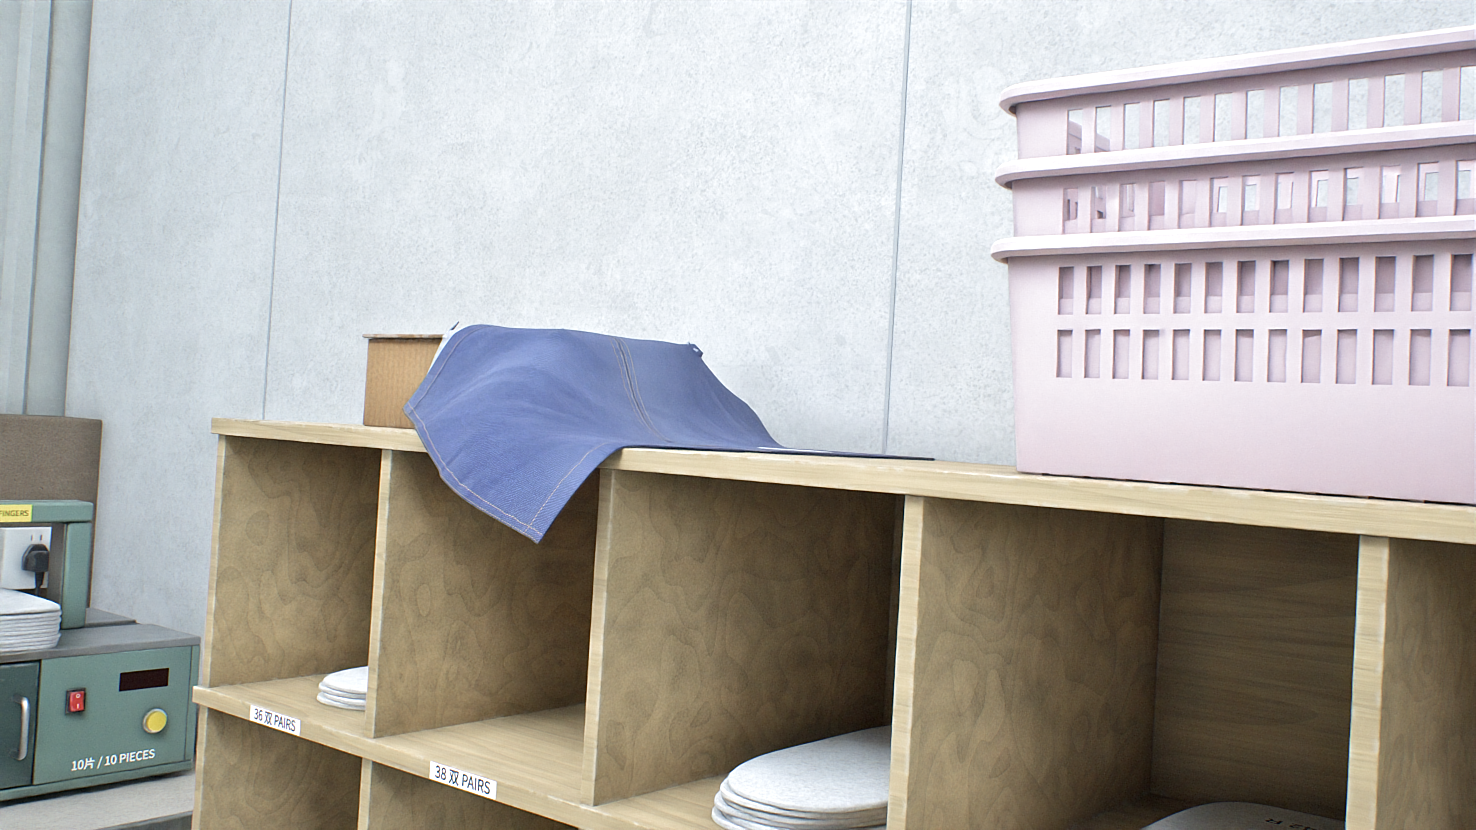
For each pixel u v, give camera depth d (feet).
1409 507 1.870
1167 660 3.222
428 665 3.432
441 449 3.121
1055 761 2.819
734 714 3.193
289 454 3.957
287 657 3.974
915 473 2.367
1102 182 2.370
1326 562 3.010
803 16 4.062
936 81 3.758
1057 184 2.423
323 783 4.084
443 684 3.471
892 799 2.380
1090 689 2.943
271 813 3.950
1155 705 3.235
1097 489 2.155
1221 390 2.235
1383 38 2.066
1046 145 2.446
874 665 3.659
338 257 5.483
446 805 3.492
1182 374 2.286
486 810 3.598
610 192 4.532
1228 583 3.142
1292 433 2.165
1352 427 2.109
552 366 3.291
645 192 4.431
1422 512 1.859
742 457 2.612
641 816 2.786
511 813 3.667
